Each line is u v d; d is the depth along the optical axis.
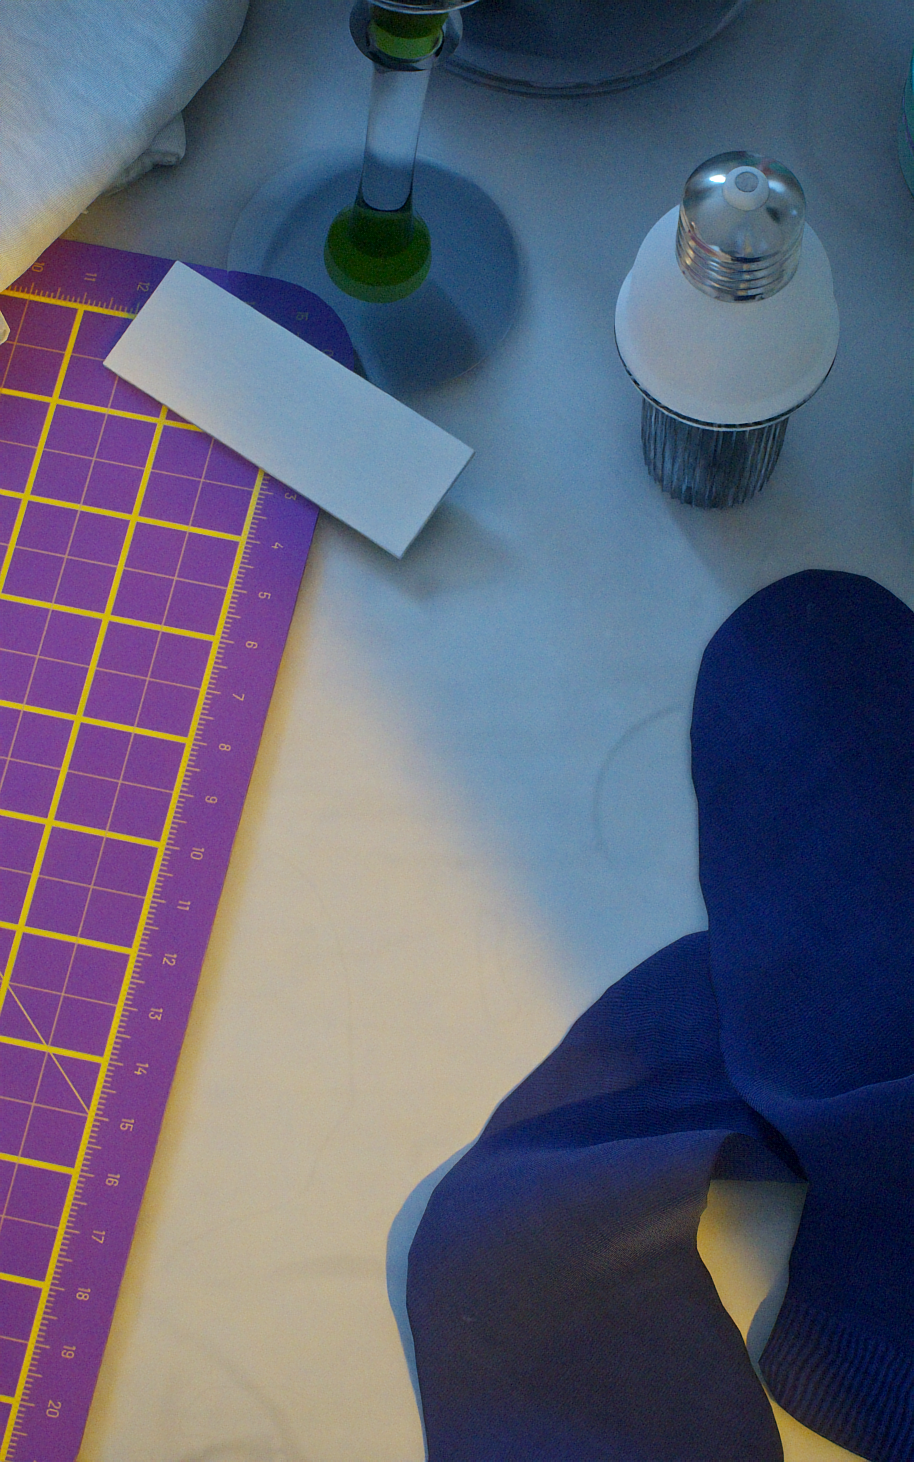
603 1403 0.824
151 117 0.932
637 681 0.894
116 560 0.902
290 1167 0.847
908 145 0.935
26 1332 0.828
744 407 0.853
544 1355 0.828
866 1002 0.858
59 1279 0.833
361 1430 0.824
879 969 0.862
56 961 0.862
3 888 0.869
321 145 0.951
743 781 0.881
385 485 0.904
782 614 0.898
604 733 0.889
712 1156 0.810
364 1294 0.836
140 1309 0.834
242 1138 0.850
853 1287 0.834
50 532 0.904
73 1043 0.854
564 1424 0.822
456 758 0.886
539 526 0.910
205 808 0.877
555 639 0.898
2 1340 0.827
